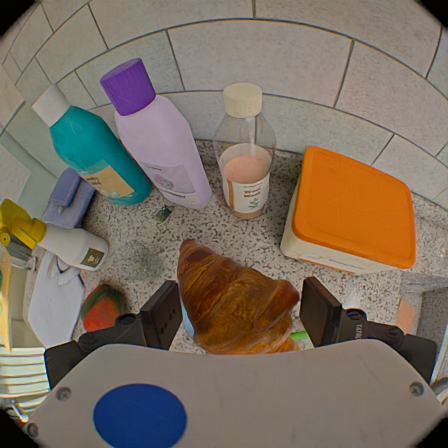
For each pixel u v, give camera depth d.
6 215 0.095
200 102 0.222
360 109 0.154
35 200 0.622
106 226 0.327
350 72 0.117
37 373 0.381
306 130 0.221
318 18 0.075
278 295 0.092
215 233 0.298
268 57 0.139
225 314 0.089
